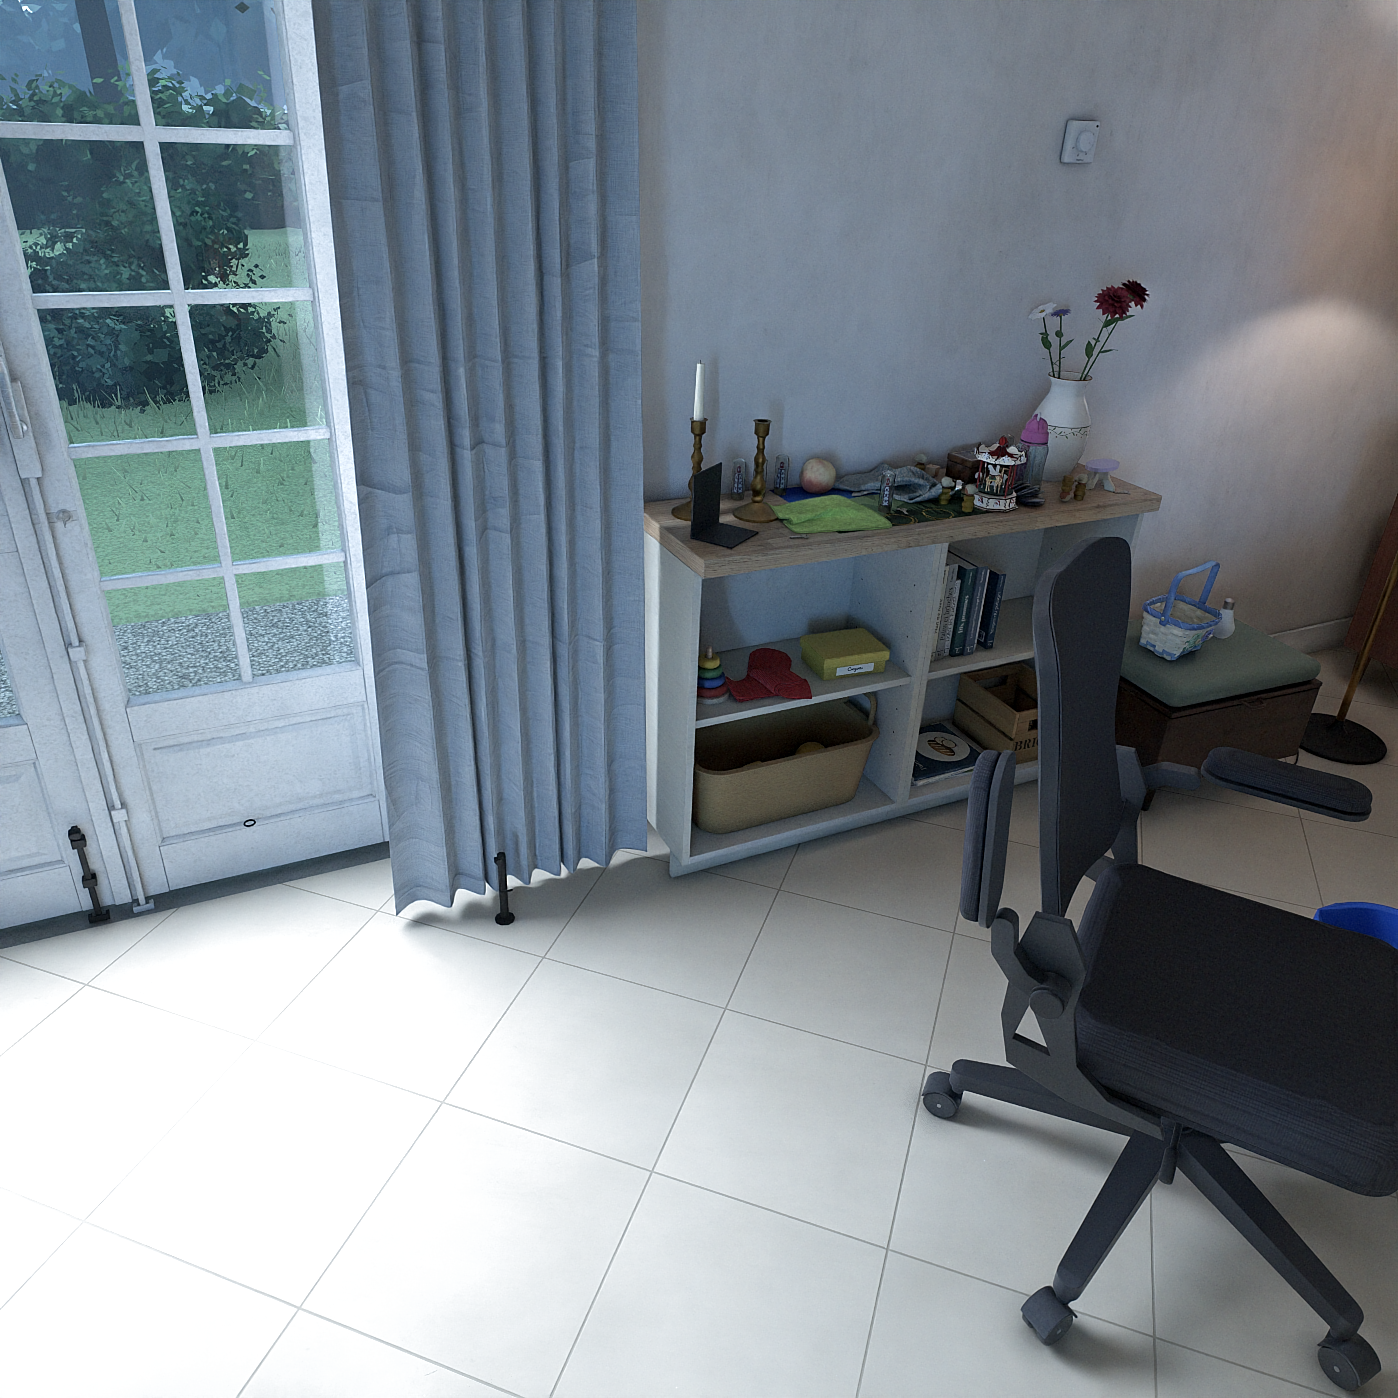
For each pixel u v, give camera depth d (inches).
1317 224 113.15
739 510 89.68
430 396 74.57
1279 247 112.22
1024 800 112.66
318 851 97.89
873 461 101.49
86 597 79.72
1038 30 89.35
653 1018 83.64
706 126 80.92
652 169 80.58
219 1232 66.57
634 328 78.69
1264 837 108.59
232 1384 58.83
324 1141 72.63
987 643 104.33
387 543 78.76
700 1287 64.78
